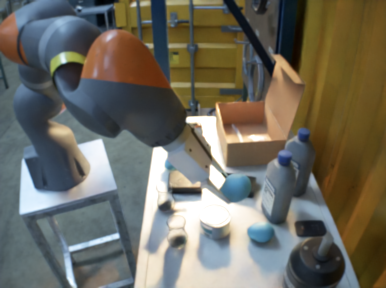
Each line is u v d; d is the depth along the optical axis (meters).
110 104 0.447
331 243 0.586
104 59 0.437
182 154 0.537
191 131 0.559
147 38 2.766
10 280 1.646
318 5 1.212
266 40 1.702
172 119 0.505
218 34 2.712
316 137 1.302
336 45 1.062
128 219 2.130
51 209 1.112
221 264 0.798
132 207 2.228
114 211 1.245
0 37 0.616
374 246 0.835
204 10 2.565
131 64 0.445
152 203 0.994
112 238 1.821
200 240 0.868
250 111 1.361
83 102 0.444
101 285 1.683
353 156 0.991
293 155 0.940
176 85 2.999
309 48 1.343
